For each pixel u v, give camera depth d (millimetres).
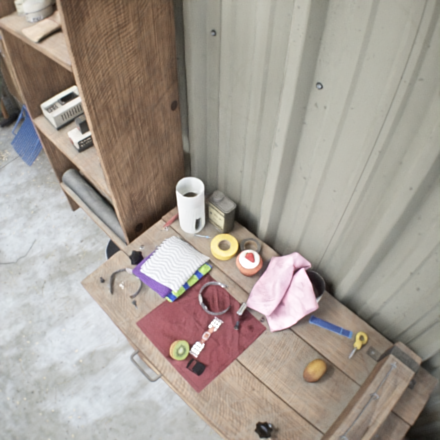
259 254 1129
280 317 999
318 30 598
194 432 1545
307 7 559
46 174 2456
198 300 1036
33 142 2316
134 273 1055
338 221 892
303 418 848
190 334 977
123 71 801
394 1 467
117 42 736
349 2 526
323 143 774
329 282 1092
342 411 853
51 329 1812
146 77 867
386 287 899
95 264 2052
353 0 517
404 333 957
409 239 754
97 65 736
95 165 1134
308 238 1037
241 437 820
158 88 922
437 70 490
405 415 834
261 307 983
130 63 801
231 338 973
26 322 1825
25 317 1842
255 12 681
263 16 669
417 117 573
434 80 505
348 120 692
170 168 1183
